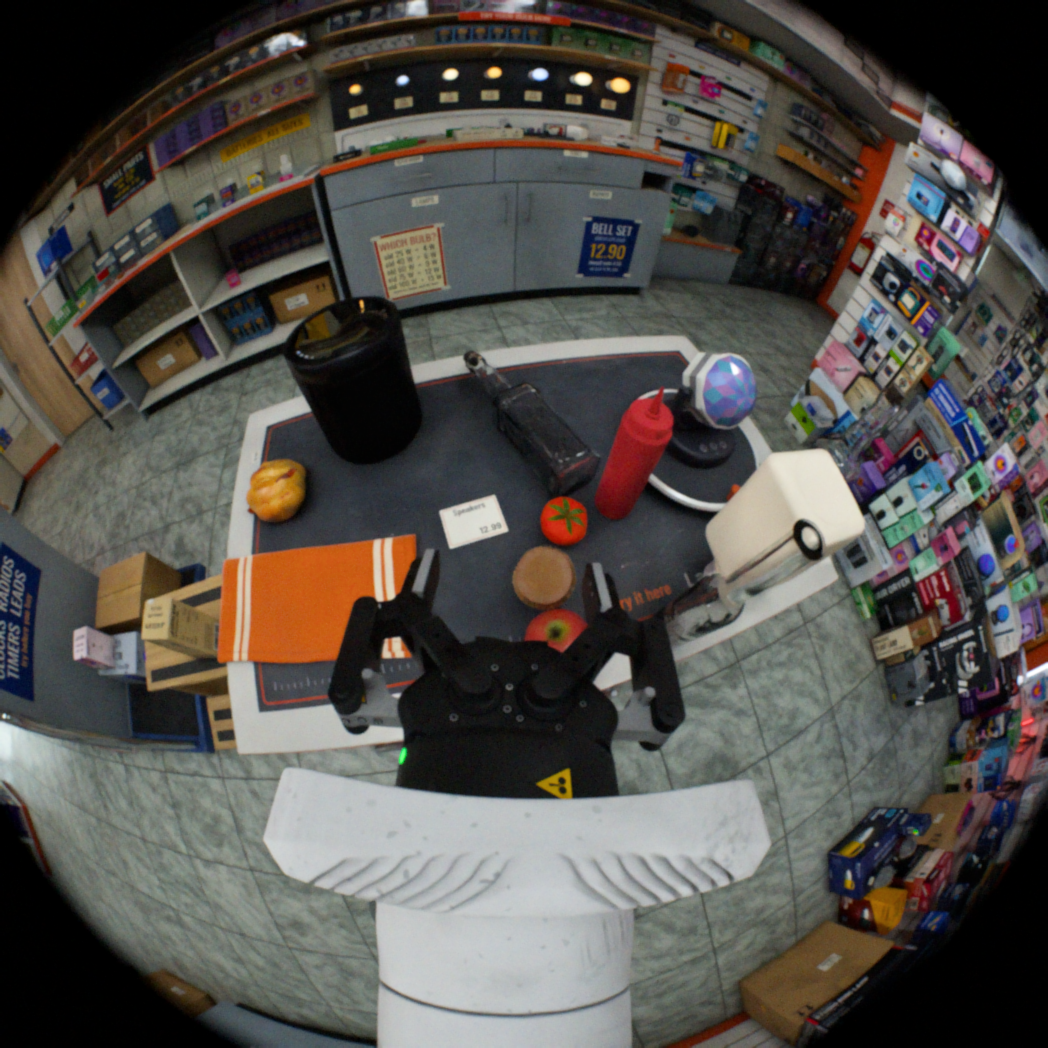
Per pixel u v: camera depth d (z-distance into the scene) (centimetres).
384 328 36.8
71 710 37.4
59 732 19.0
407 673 38.8
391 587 42.7
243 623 39.1
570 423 55.8
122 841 41.7
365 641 14.1
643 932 59.0
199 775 71.0
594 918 5.2
